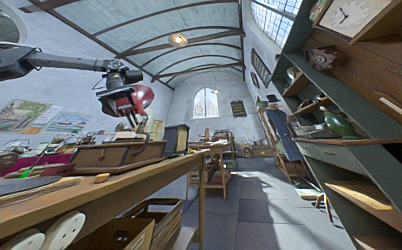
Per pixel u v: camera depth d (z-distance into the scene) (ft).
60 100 10.073
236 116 20.510
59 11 11.461
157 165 1.848
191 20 17.434
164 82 25.770
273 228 3.317
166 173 2.081
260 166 9.982
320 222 3.430
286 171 6.764
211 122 20.790
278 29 6.804
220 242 2.975
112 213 1.213
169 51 22.147
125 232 2.058
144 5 15.197
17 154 1.640
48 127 8.936
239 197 5.123
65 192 0.976
